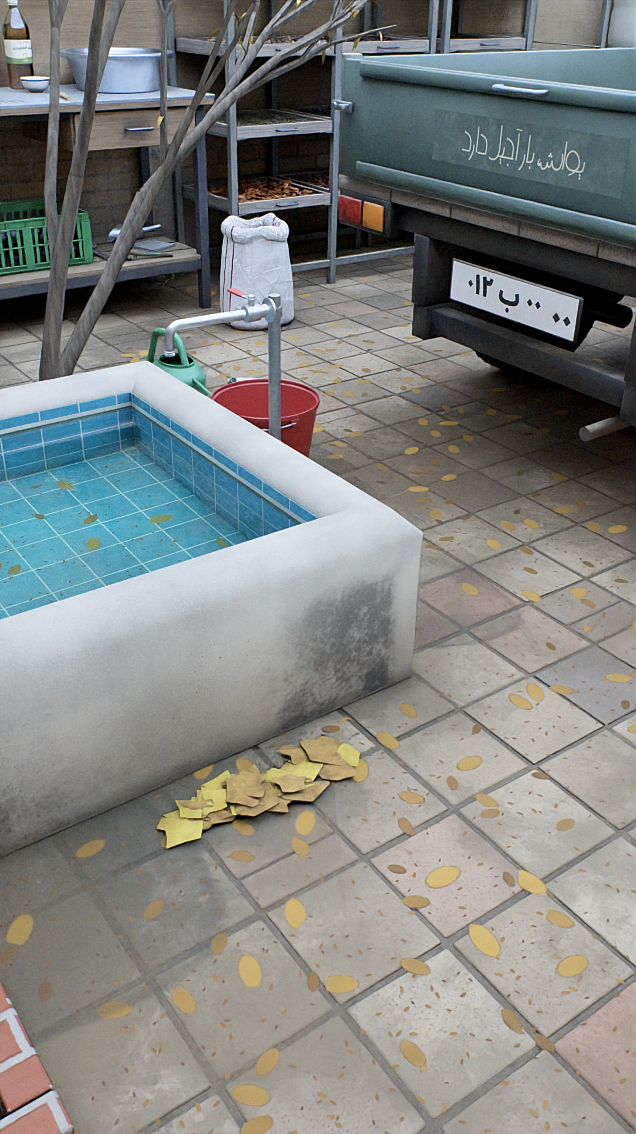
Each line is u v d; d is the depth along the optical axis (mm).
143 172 4423
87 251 4011
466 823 1727
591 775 1830
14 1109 1208
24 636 1523
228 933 1521
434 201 2682
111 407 2486
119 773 1707
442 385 3558
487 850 1669
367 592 1880
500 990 1440
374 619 1925
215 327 4100
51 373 2773
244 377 3600
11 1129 1184
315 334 4041
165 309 4302
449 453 3052
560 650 2168
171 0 2580
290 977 1452
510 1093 1306
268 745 1888
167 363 3151
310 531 1818
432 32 4440
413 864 1640
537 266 2493
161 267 4124
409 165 2687
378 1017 1399
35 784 1610
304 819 1722
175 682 1693
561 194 2304
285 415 2850
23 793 1603
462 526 2650
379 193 2854
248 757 1858
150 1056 1341
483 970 1466
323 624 1847
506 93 2337
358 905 1566
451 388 3545
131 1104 1284
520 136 2353
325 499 1955
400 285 4701
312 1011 1405
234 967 1463
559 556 2520
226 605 1685
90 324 2911
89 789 1682
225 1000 1416
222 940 1504
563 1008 1414
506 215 2459
